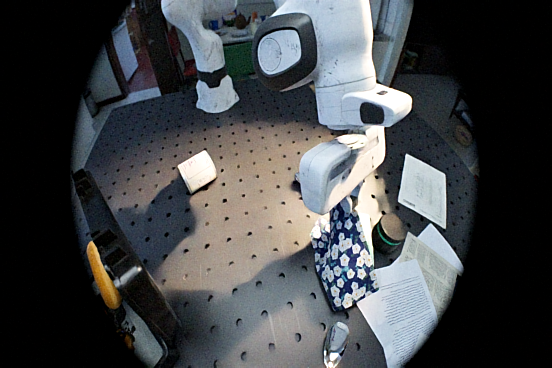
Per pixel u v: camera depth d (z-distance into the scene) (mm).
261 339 308
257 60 261
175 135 649
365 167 307
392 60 1474
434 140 651
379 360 279
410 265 378
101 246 153
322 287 361
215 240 419
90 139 2003
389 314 322
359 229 326
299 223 446
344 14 194
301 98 805
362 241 321
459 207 467
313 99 801
